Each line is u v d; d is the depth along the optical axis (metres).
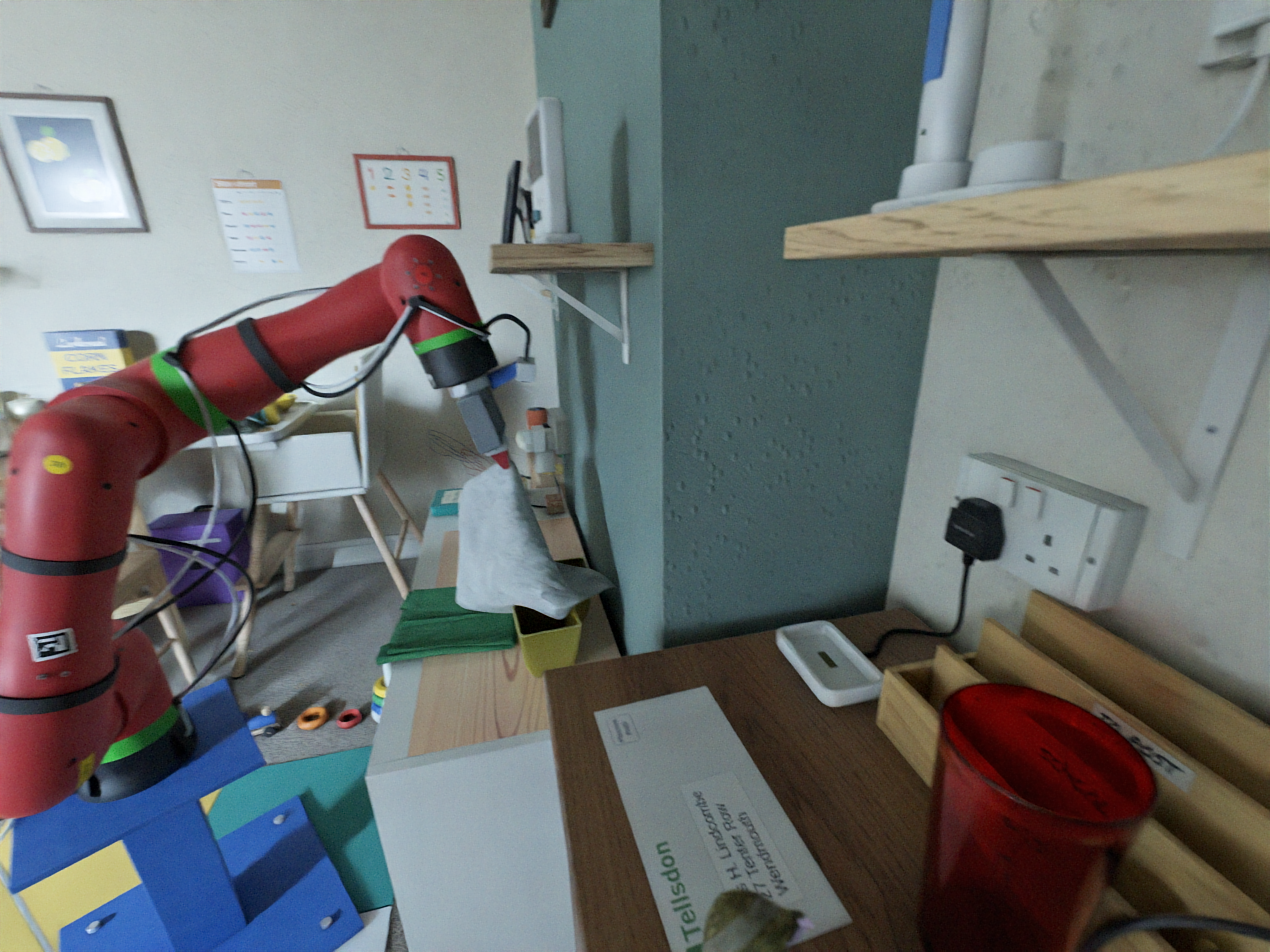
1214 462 0.370
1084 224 0.188
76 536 0.616
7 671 0.628
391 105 1.967
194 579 2.138
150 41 1.762
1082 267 0.443
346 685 1.738
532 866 0.783
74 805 0.857
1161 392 0.399
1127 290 0.414
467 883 0.764
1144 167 0.395
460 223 2.140
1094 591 0.429
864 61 0.498
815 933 0.336
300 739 1.537
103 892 1.155
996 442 0.537
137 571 1.526
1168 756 0.338
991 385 0.536
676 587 0.637
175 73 1.801
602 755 0.466
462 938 0.796
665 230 0.504
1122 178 0.176
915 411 0.637
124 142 1.827
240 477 2.249
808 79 0.491
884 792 0.428
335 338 0.818
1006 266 0.508
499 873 0.772
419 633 0.921
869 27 0.489
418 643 0.891
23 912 0.844
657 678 0.554
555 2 0.907
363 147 1.987
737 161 0.500
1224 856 0.315
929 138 0.325
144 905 1.117
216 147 1.888
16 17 1.674
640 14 0.496
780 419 0.597
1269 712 0.359
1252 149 0.339
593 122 0.731
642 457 0.661
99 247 1.900
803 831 0.400
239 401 0.788
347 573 2.400
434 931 0.778
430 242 0.720
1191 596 0.394
